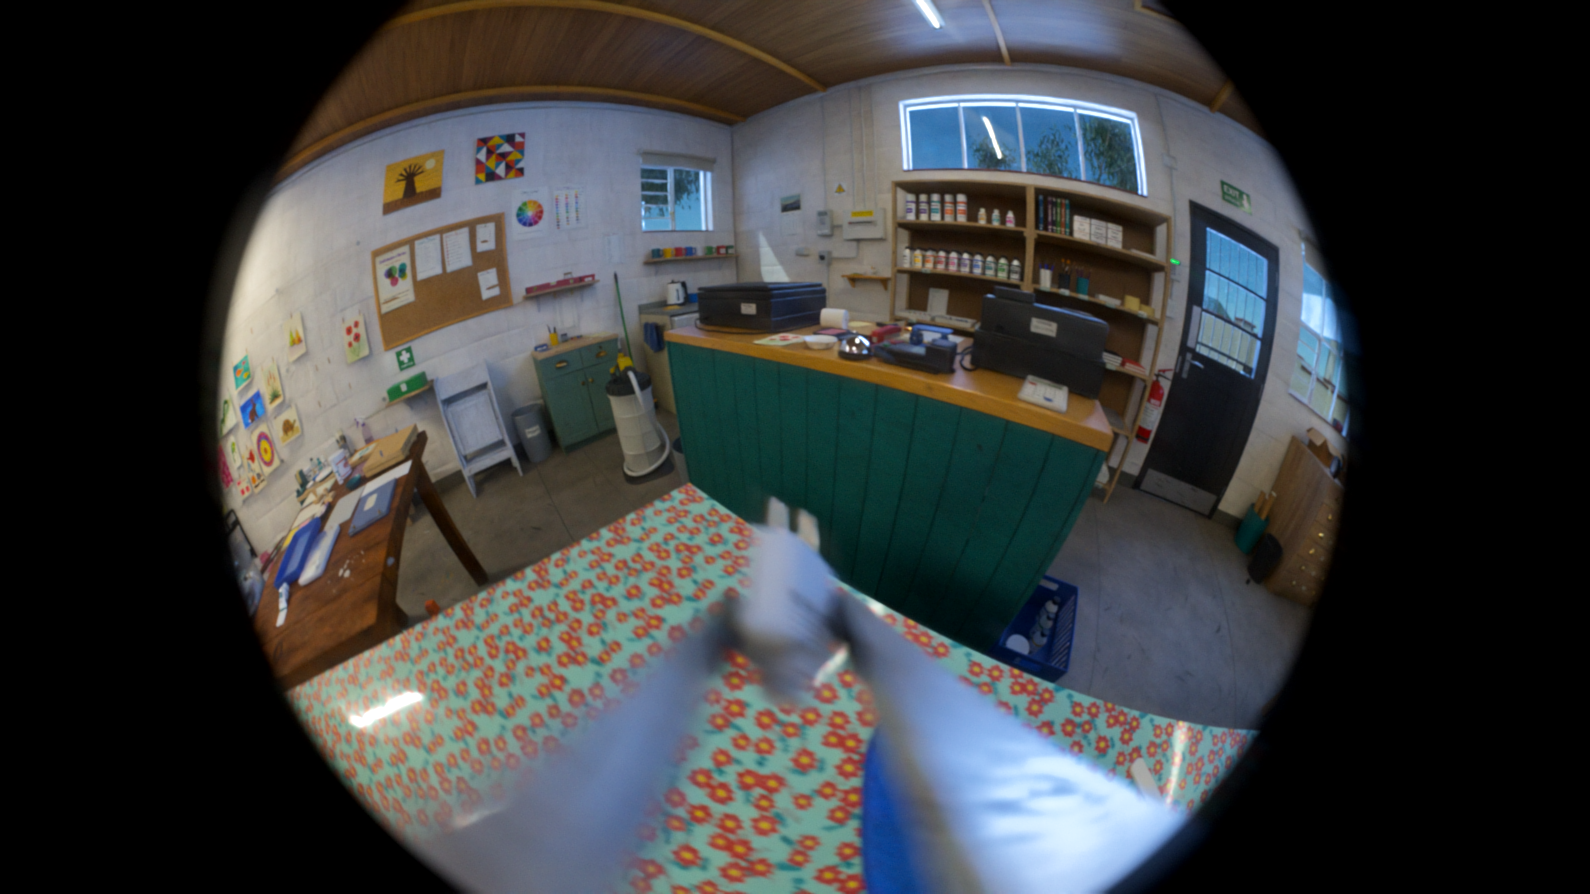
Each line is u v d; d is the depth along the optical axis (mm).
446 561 1141
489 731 149
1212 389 880
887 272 2364
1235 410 734
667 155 2298
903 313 2086
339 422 858
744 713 233
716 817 137
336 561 224
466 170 1146
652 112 1975
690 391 1245
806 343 857
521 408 2112
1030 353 602
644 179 2355
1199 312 834
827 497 944
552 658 255
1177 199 661
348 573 224
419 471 797
